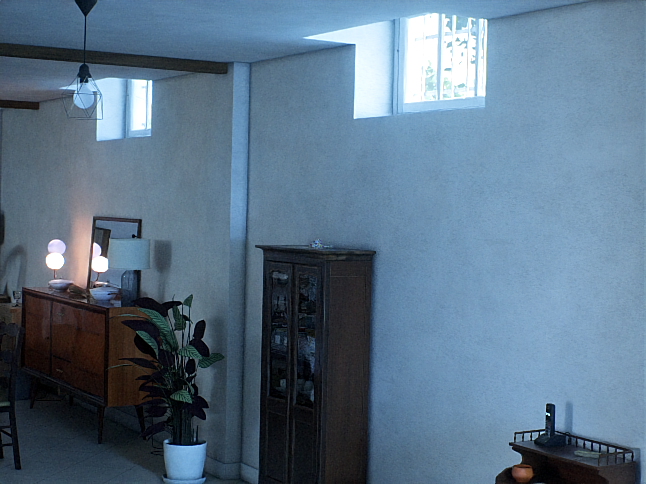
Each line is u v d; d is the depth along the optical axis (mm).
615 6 5030
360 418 6564
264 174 7643
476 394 5810
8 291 12305
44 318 9915
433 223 6113
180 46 7048
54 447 8698
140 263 8775
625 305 4976
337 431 6489
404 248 6329
